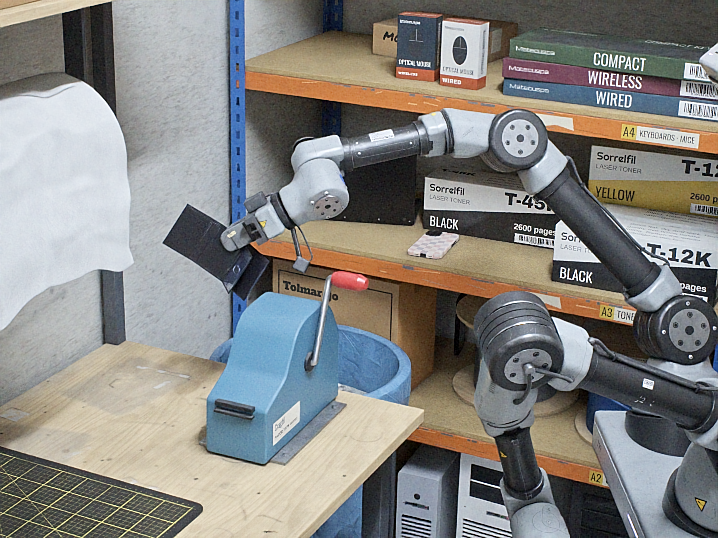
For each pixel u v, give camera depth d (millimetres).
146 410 2459
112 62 2540
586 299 2779
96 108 2133
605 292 2783
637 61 2608
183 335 3037
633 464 2421
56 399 2493
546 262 2942
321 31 3388
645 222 2846
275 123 3254
